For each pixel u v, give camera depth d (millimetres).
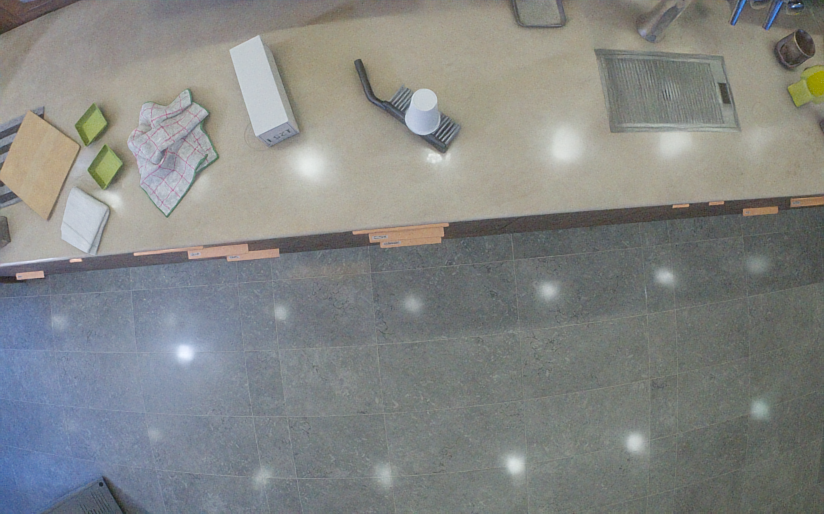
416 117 759
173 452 1695
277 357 1726
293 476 1689
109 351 1728
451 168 843
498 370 1719
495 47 861
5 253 838
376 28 865
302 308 1740
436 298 1740
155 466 1690
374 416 1708
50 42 878
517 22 865
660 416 1697
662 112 851
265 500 1681
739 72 858
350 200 840
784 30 868
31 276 1374
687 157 843
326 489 1685
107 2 883
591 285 1740
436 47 861
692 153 844
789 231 1749
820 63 862
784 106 852
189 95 843
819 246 1743
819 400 1686
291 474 1690
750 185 839
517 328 1730
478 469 1690
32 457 1685
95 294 1747
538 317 1732
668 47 862
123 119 857
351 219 837
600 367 1716
